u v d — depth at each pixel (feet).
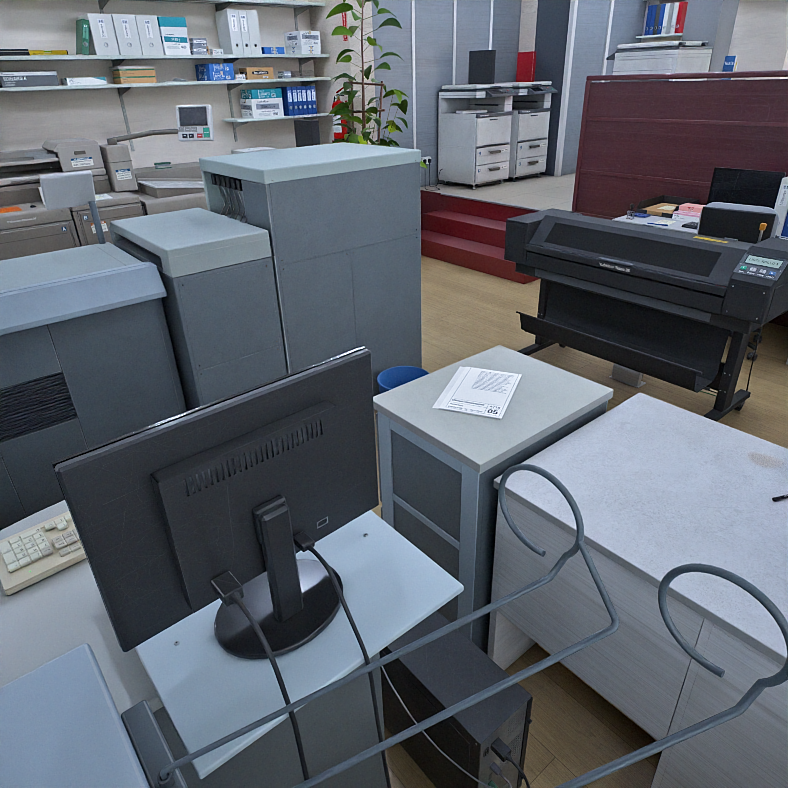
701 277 9.048
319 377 2.708
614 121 15.981
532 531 4.837
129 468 2.231
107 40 15.632
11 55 14.465
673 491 4.743
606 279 10.275
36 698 2.167
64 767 1.944
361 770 4.465
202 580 2.545
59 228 13.702
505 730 4.517
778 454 5.147
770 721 3.646
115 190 15.082
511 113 21.970
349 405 2.898
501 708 4.530
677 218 13.980
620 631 4.416
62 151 14.181
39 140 16.322
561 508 4.601
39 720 2.091
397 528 6.433
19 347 7.304
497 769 4.525
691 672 4.008
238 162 8.883
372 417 3.039
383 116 20.947
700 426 5.586
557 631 5.001
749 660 3.623
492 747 4.417
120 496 2.246
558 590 4.820
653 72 16.783
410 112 21.622
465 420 5.503
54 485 8.182
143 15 15.946
